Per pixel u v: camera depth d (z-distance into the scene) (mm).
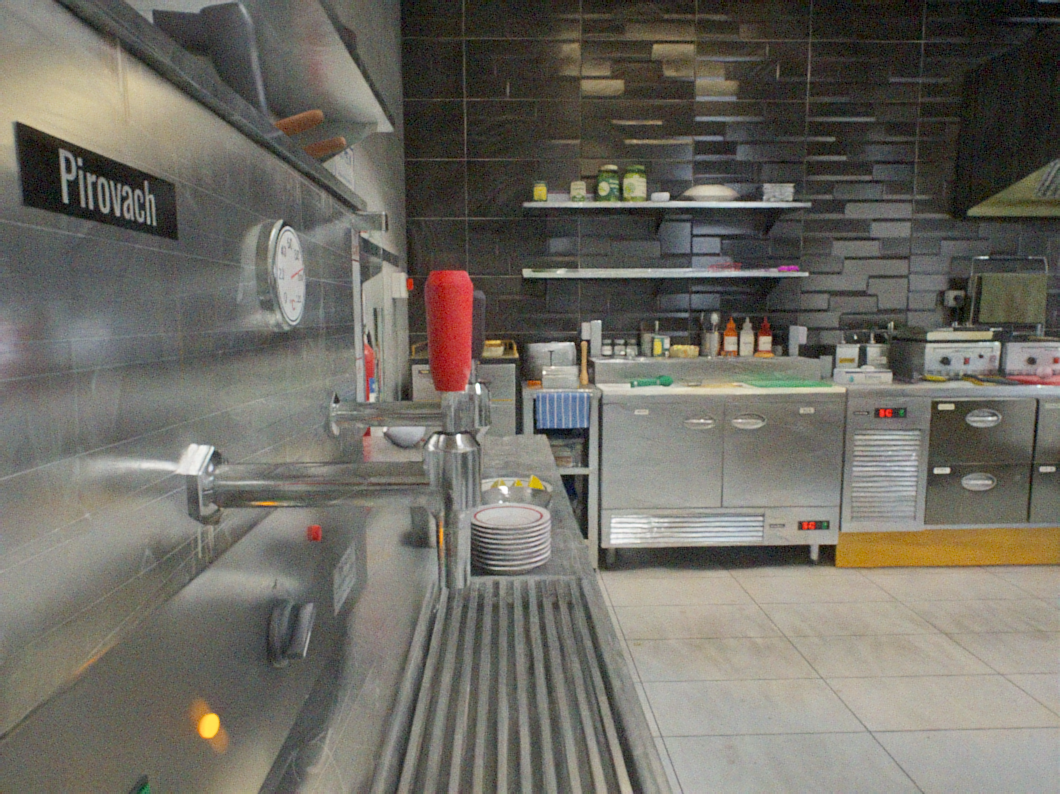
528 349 3520
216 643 359
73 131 233
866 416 3208
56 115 224
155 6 907
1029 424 3236
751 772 1854
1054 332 3922
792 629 2694
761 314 3856
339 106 1527
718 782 1815
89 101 242
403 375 3608
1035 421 3250
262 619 427
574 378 3195
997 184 3489
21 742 214
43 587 216
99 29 255
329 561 591
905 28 3699
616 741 466
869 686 2279
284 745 516
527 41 3648
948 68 3732
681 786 1800
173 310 302
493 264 3776
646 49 3670
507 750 458
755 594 3032
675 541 3256
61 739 233
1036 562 3372
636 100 3702
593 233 3773
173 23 439
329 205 577
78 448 234
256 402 403
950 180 3804
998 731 2030
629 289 3815
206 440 335
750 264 3560
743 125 3731
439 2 3611
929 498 3262
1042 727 2050
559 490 1264
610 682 545
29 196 210
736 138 3741
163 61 287
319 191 546
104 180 250
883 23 3693
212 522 327
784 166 3764
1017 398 3242
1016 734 2015
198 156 329
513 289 3794
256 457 402
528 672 609
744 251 3813
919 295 3873
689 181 3760
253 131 396
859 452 3241
